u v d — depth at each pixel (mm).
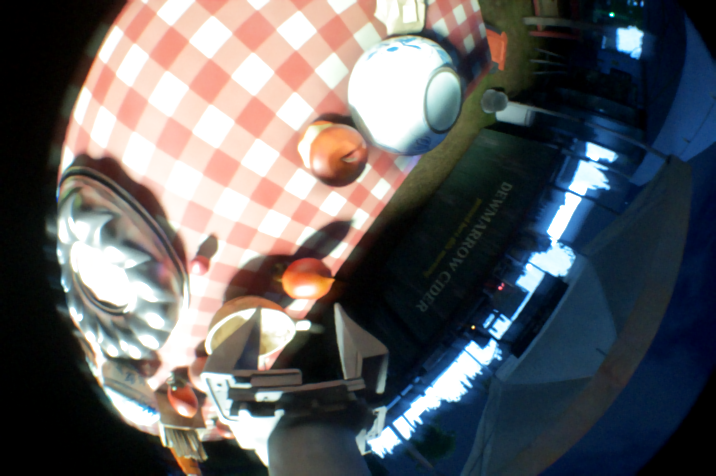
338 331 160
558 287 2950
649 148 840
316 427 69
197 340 178
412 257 1797
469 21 244
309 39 142
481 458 977
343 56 172
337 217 268
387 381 3321
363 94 158
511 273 1651
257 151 164
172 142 103
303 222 235
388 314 1674
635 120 1766
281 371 83
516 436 1166
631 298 1355
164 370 134
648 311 586
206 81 103
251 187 174
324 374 2006
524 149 1656
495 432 1428
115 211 65
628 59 2499
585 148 4195
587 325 2049
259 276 221
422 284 1641
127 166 75
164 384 131
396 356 1473
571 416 580
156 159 97
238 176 160
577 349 1932
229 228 173
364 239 1620
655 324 519
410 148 195
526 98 2550
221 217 163
